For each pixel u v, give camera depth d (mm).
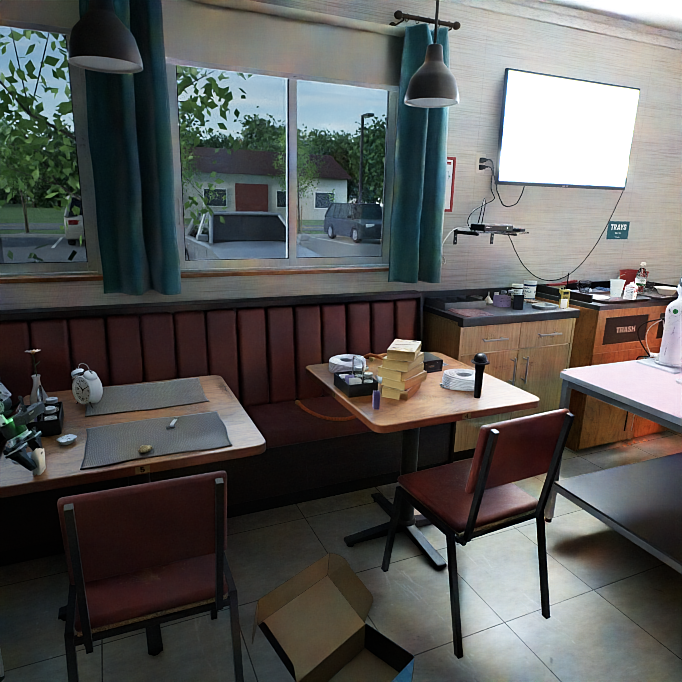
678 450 3447
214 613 1954
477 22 2976
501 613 2025
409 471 2404
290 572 2221
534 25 3127
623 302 3222
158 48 2249
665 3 3043
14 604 2009
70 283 2465
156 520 1297
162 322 2583
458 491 2007
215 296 2752
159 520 1301
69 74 2344
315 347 2925
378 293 3065
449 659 1814
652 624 1990
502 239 3410
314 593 1842
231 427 1810
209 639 1872
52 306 2458
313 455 2640
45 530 2201
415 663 1795
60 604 2015
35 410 1453
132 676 1719
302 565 2265
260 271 2785
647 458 3325
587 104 3321
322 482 2700
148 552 1328
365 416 1937
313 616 1775
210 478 1309
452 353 2998
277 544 2400
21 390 2377
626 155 3555
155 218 2441
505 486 2051
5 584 2111
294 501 2719
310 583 1851
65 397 2043
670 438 3627
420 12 2829
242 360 2771
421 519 2523
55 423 1707
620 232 3816
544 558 1994
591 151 3425
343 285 3033
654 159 3782
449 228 3228
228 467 2468
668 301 3374
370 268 3039
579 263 3731
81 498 1201
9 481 1434
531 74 3103
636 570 2287
